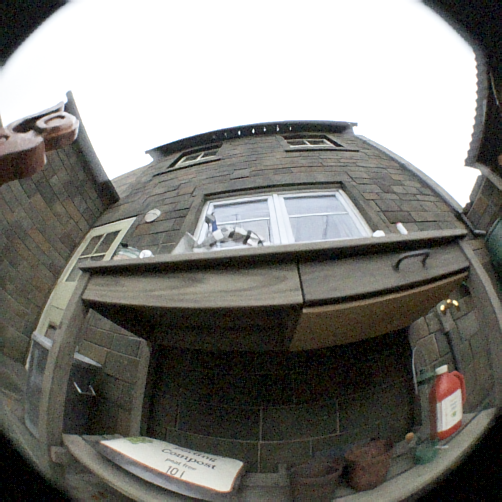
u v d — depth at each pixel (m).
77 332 0.336
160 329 0.758
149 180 2.593
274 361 0.660
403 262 0.302
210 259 0.373
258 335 0.687
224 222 1.549
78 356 0.477
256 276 0.354
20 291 0.773
